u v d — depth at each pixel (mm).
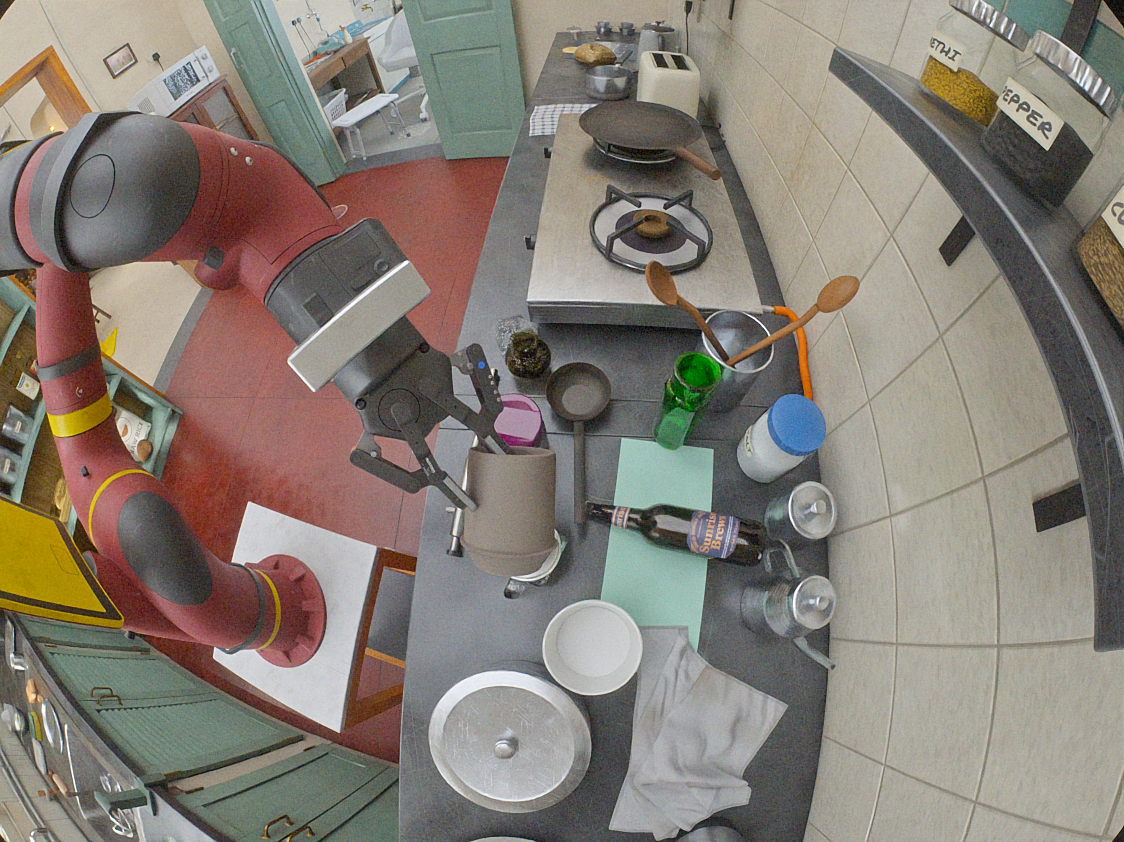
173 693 837
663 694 434
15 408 657
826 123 424
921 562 298
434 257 1923
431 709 450
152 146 93
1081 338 61
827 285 406
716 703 427
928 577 282
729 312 523
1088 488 58
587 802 386
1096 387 55
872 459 411
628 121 746
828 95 394
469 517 336
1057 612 118
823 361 541
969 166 101
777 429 442
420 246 1972
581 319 631
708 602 489
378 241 250
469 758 363
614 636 473
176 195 115
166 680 903
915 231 300
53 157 59
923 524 305
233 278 214
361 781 812
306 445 1543
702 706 423
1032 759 82
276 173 195
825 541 503
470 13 1375
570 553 530
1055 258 75
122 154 84
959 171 109
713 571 505
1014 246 88
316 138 2091
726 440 579
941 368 288
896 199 320
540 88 1138
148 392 1430
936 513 287
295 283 221
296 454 1530
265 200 190
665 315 602
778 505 477
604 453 583
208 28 1061
